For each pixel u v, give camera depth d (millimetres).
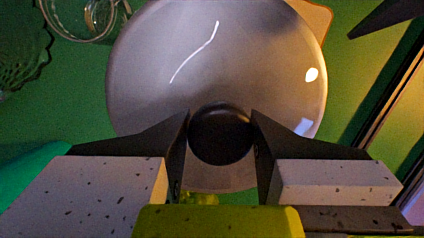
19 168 277
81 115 363
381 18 104
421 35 342
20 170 275
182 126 105
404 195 401
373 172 68
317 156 77
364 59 354
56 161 69
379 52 352
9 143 371
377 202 68
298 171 68
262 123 106
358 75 361
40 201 57
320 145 83
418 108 379
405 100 375
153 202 61
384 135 390
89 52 338
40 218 53
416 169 399
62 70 343
